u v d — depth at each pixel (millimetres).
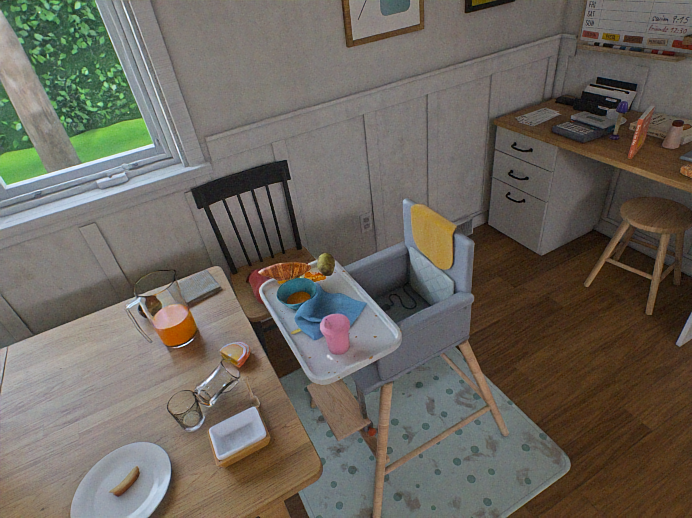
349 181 2228
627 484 1515
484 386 1521
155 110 1710
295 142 1981
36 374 1258
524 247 2638
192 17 1556
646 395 1771
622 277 2328
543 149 2165
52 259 1735
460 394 1882
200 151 1784
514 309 2242
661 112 2111
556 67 2517
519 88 2466
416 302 1552
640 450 1601
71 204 1651
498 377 1928
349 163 2174
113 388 1179
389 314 1521
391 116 2155
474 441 1707
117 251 1842
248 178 1900
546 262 2503
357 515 1544
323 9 1754
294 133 1946
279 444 985
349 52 1894
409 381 1968
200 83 1675
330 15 1779
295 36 1755
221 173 1889
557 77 2524
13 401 1187
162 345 1287
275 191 2056
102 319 1419
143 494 924
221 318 1350
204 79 1674
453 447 1698
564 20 2369
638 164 1779
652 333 2013
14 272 1692
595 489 1515
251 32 1671
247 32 1664
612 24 2146
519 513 1485
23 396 1197
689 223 1909
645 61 2088
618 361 1916
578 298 2247
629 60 2151
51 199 1692
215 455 943
